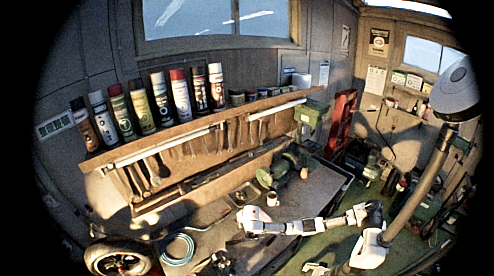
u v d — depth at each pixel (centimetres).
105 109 45.5
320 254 147.4
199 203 114.9
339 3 136.7
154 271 90.9
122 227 75.9
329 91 185.6
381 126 216.5
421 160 173.5
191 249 84.9
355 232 164.3
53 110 35.9
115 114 48.8
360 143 232.5
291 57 120.7
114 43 46.8
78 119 38.3
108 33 43.2
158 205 78.3
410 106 170.5
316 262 139.7
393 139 205.6
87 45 38.7
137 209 71.9
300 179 142.5
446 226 116.8
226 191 130.1
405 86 152.9
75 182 50.4
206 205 118.6
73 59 36.4
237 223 105.4
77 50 36.3
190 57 73.5
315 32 128.3
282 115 137.1
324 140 231.6
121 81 55.6
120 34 46.9
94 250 44.5
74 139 46.9
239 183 137.3
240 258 82.8
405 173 185.5
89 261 40.9
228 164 111.6
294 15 111.7
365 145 217.5
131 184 72.5
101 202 63.3
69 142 45.2
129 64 55.3
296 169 144.3
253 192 130.7
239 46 88.3
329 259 140.3
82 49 37.8
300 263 141.0
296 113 142.3
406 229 147.4
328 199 120.2
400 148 199.2
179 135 67.1
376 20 161.2
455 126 23.3
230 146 108.3
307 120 135.4
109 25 41.7
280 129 142.7
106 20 39.8
